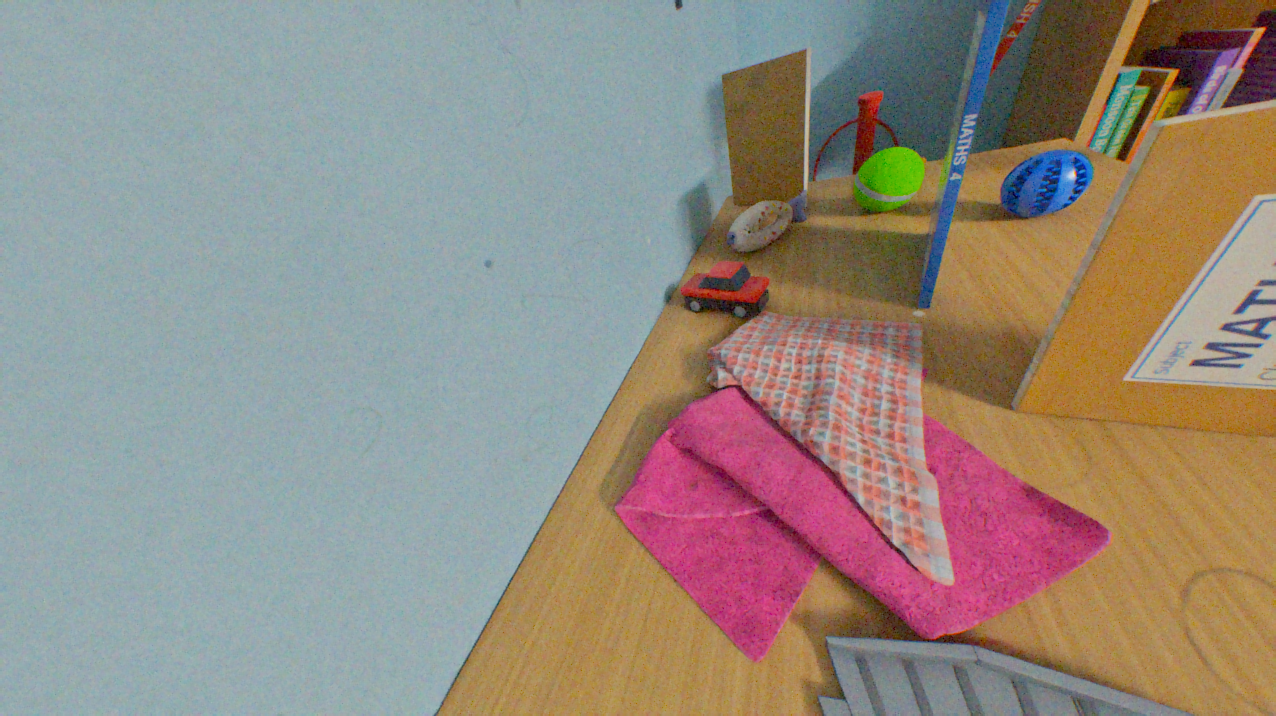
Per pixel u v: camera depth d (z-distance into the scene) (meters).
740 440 0.250
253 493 0.131
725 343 0.352
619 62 0.364
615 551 0.238
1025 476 0.215
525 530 0.255
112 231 0.105
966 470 0.218
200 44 0.119
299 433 0.142
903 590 0.172
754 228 0.515
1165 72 0.580
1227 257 0.167
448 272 0.196
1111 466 0.209
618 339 0.372
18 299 0.094
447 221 0.195
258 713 0.135
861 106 0.669
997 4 0.228
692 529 0.231
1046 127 0.692
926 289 0.340
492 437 0.226
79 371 0.101
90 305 0.102
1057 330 0.208
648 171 0.432
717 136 0.739
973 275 0.375
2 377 0.092
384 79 0.167
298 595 0.143
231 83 0.125
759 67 0.577
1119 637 0.159
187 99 0.116
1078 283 0.192
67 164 0.099
